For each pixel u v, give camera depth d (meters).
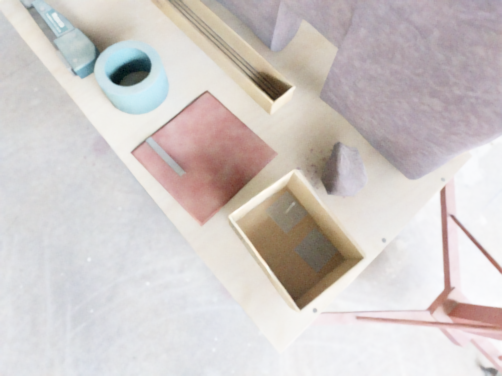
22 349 1.166
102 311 1.215
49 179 1.371
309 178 0.501
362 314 1.072
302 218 0.477
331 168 0.482
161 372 1.158
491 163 1.471
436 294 1.279
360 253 0.400
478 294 1.285
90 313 1.211
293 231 0.471
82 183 1.371
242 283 0.449
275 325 0.433
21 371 1.144
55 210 1.330
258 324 0.433
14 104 1.478
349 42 0.396
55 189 1.358
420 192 0.501
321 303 0.444
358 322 1.064
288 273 0.452
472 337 1.053
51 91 1.507
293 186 0.470
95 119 0.520
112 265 1.270
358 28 0.371
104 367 1.157
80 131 1.447
